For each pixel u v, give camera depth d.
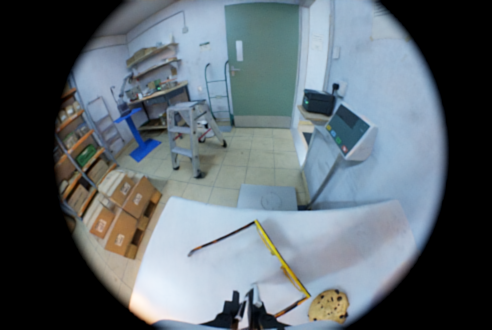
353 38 0.313
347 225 0.164
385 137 0.277
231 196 1.149
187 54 1.574
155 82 1.730
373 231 0.137
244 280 0.119
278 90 1.690
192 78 1.884
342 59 0.464
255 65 1.473
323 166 0.817
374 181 0.324
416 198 0.125
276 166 1.440
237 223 0.193
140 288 0.071
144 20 0.937
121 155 1.725
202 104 1.154
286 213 0.205
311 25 1.095
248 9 0.921
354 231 0.151
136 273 0.438
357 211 0.180
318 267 0.121
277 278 0.118
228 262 0.141
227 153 1.656
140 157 1.632
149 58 1.535
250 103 1.871
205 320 0.061
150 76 1.806
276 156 1.576
